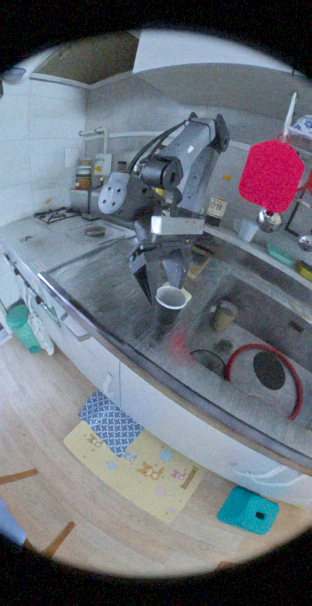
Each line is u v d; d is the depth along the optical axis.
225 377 0.452
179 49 0.123
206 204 0.608
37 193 0.736
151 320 0.341
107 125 0.600
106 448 0.705
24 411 0.738
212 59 0.122
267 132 0.317
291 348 0.520
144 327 0.325
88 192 0.783
